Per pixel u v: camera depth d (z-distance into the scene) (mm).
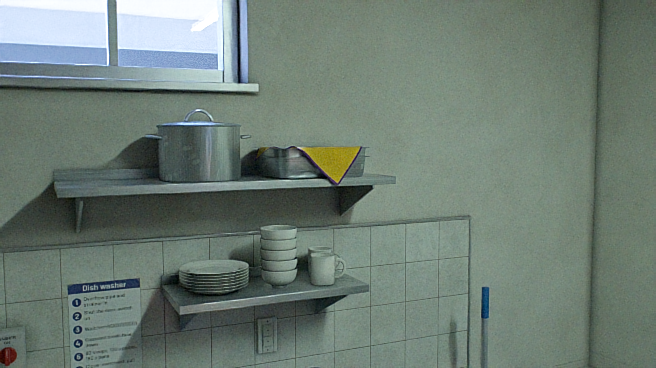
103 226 1919
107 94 1896
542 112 2609
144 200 1964
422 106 2363
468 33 2425
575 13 2643
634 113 2562
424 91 2362
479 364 2569
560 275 2718
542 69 2591
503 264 2582
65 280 1878
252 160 2101
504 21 2493
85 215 1895
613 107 2654
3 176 1796
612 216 2680
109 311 1936
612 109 2659
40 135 1828
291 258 1926
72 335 1896
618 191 2648
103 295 1925
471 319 2534
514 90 2539
